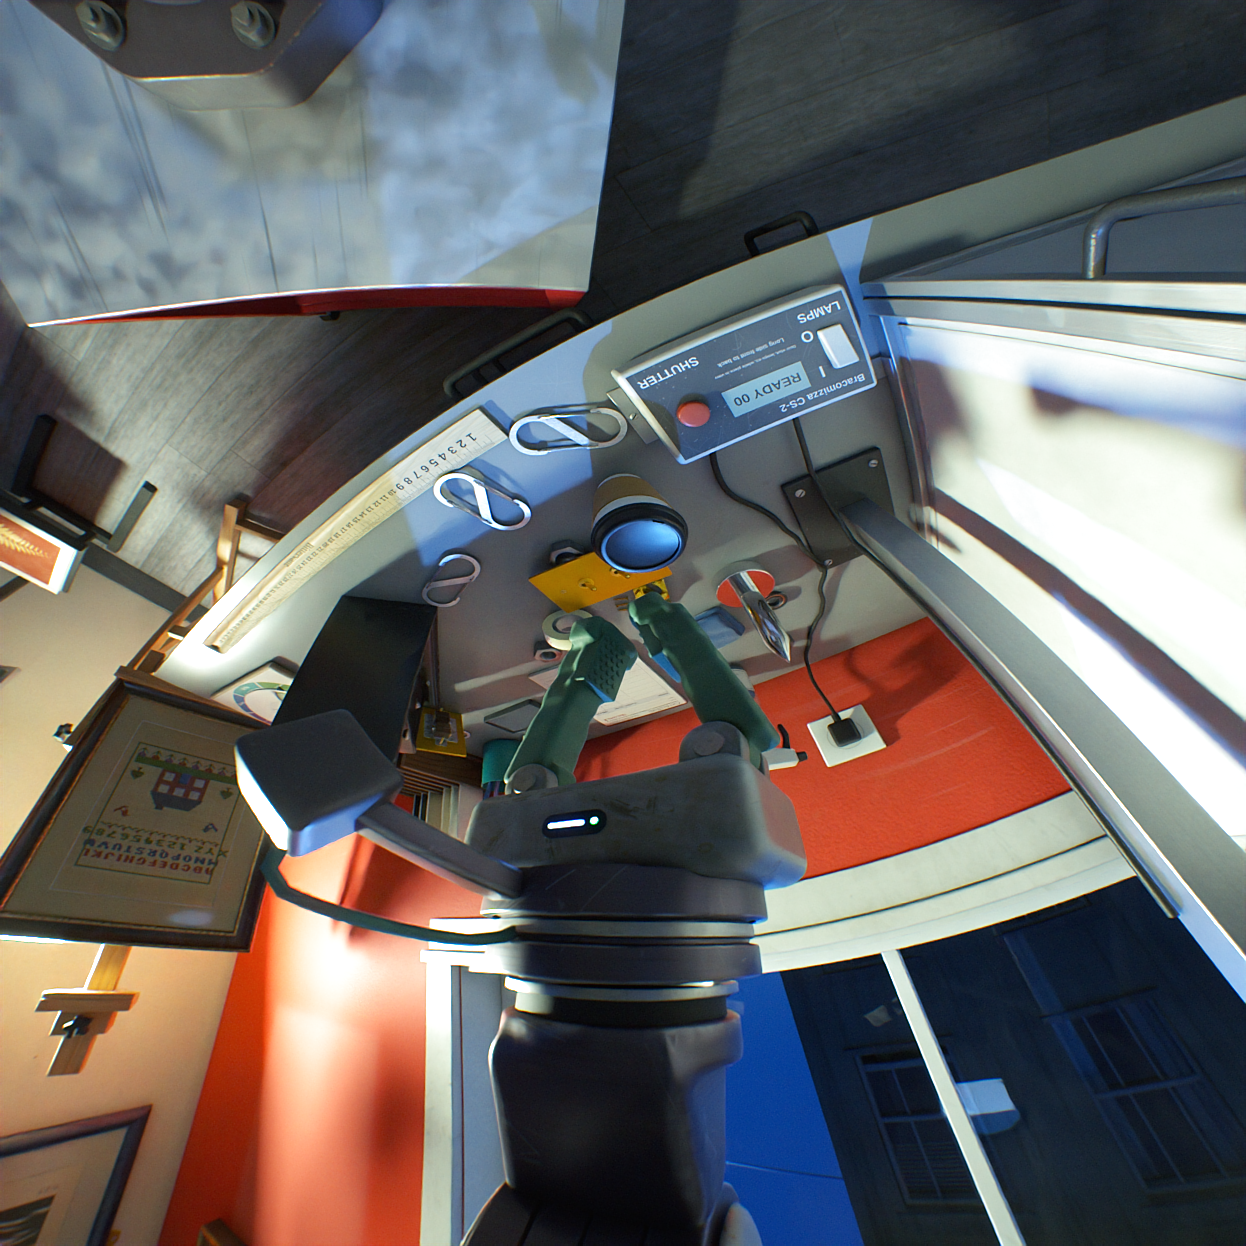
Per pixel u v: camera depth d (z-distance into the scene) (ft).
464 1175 0.860
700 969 0.191
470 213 0.743
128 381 2.152
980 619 0.832
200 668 1.527
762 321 0.728
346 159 0.576
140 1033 1.508
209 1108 1.370
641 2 1.013
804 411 0.911
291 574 1.213
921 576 0.988
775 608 1.673
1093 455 0.539
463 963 1.621
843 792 1.610
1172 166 0.451
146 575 3.608
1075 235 0.499
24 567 2.193
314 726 0.221
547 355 0.859
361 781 0.208
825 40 1.163
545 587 1.358
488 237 0.804
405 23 0.380
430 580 1.353
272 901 2.700
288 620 1.389
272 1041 1.650
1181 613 0.504
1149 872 0.416
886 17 1.044
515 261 0.870
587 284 0.951
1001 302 0.482
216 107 0.416
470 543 1.263
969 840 1.191
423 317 2.435
